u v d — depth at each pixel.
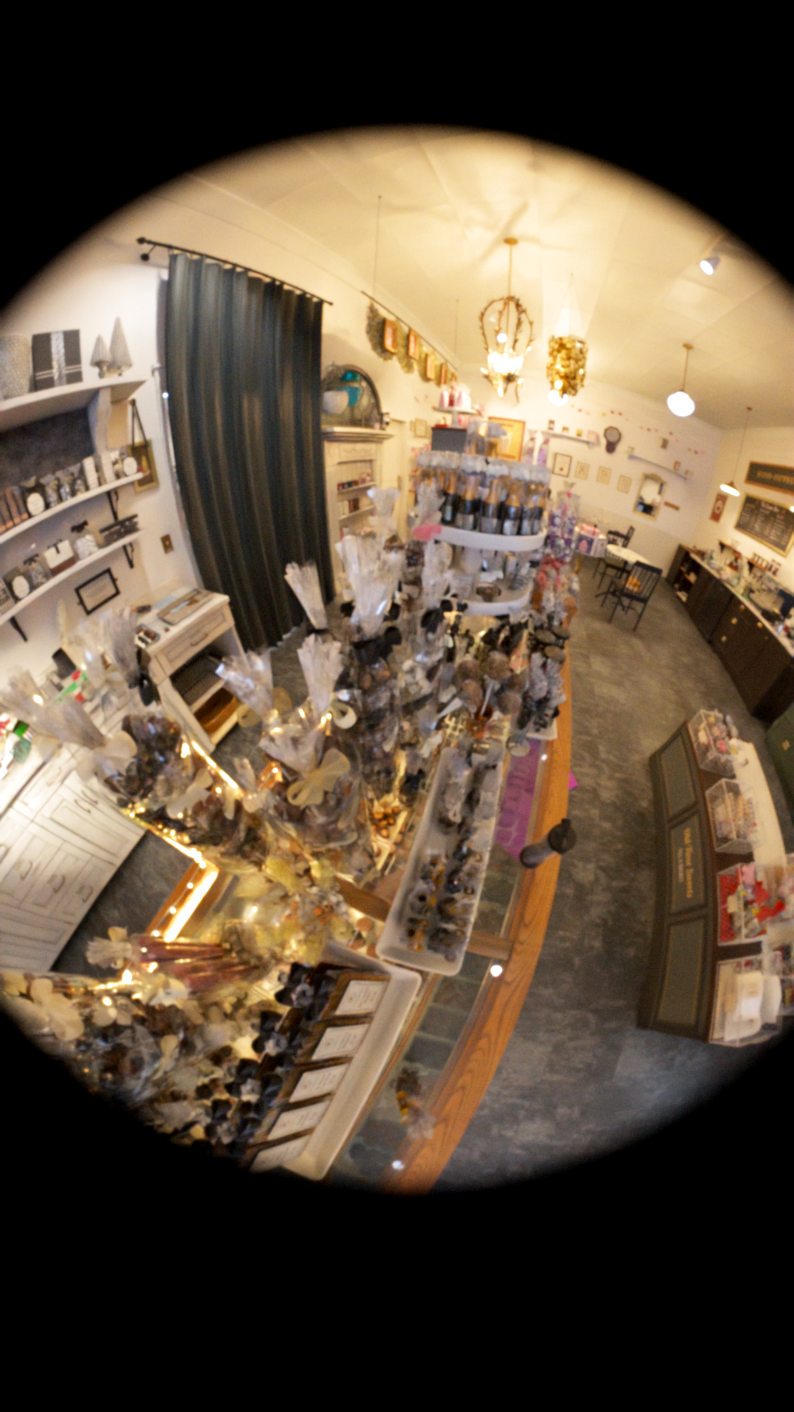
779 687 1.533
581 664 2.453
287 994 0.173
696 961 0.423
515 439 4.761
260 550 1.931
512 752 0.633
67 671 0.824
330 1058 0.148
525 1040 0.503
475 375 4.143
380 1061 0.158
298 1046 0.125
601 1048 0.368
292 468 1.905
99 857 0.746
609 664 2.471
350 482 2.719
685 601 3.706
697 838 0.867
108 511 0.889
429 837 0.484
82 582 0.879
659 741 1.762
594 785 1.541
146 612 1.270
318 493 2.305
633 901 0.948
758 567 2.236
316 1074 0.113
